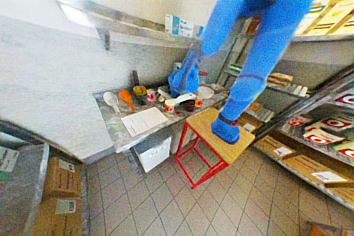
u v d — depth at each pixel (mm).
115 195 1044
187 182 1215
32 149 732
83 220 818
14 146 749
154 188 1124
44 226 611
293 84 1424
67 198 772
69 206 761
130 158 699
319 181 1326
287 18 321
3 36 512
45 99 673
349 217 1301
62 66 626
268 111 1651
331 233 1162
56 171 790
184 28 781
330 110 1323
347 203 1247
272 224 1090
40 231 602
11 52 537
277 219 1127
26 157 696
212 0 967
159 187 1137
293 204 1259
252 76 390
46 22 533
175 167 1326
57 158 859
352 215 1323
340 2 941
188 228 952
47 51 575
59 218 675
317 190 1439
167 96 902
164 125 695
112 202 1006
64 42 584
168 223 953
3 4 482
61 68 629
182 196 1108
